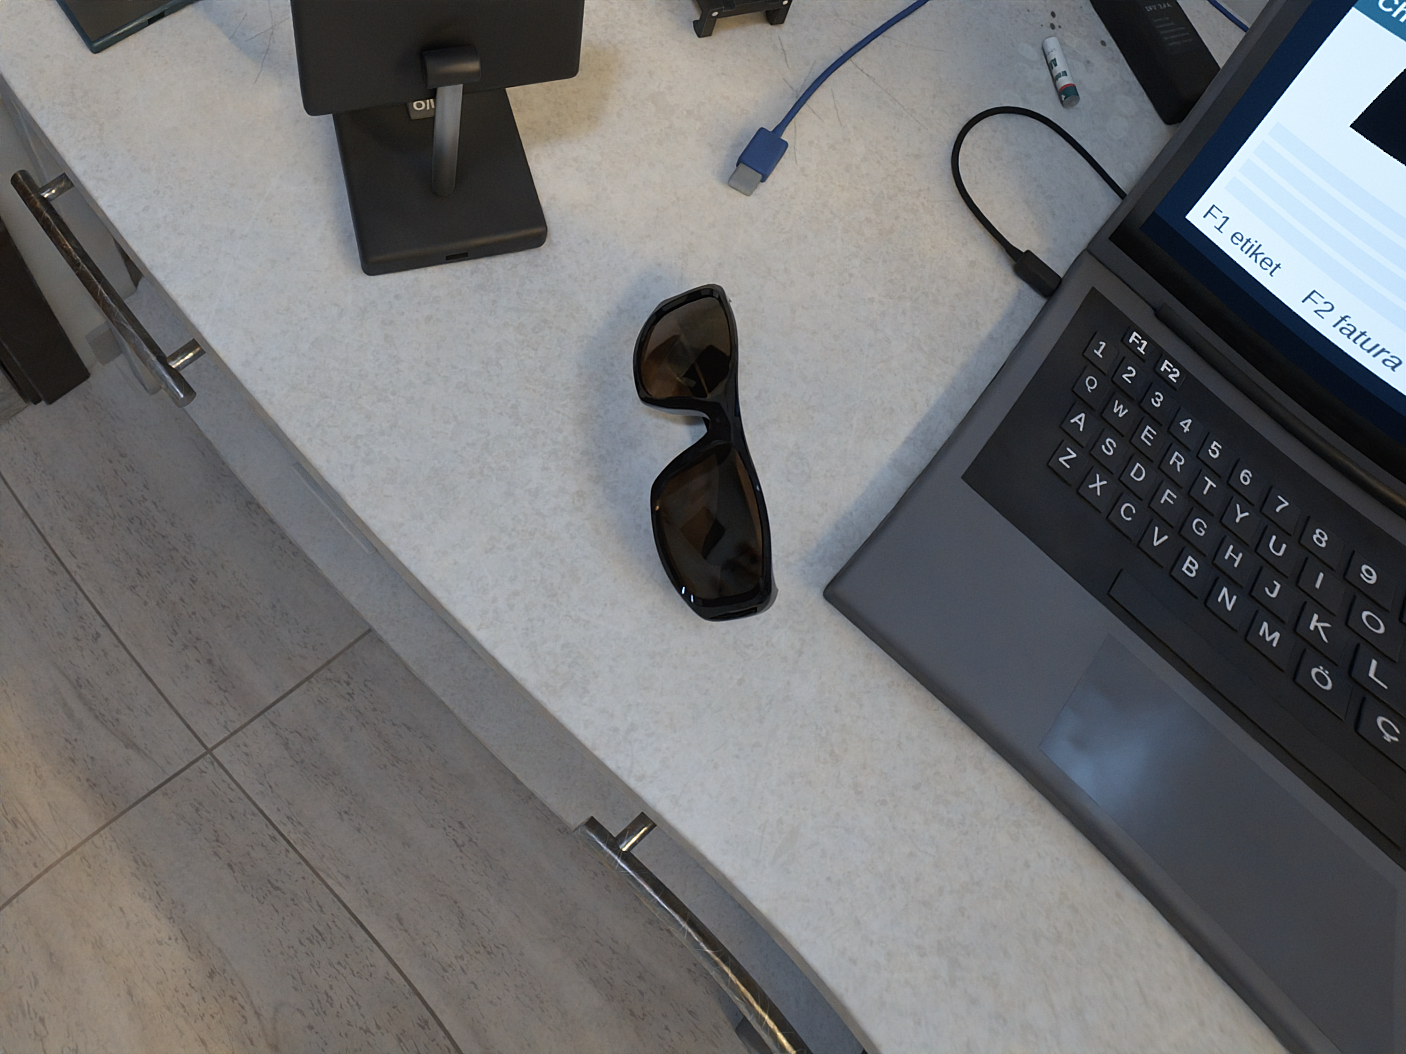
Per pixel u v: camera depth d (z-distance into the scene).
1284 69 0.380
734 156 0.520
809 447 0.429
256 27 0.557
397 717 0.982
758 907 0.312
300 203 0.495
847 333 0.463
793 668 0.370
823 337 0.461
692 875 0.714
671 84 0.545
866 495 0.415
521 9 0.422
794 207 0.503
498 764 0.953
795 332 0.463
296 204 0.495
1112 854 0.312
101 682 0.981
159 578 1.060
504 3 0.418
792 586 0.391
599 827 0.398
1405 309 0.364
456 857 0.889
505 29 0.426
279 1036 0.783
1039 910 0.311
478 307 0.467
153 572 1.064
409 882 0.871
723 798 0.338
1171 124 0.537
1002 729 0.335
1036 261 0.470
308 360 0.448
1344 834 0.317
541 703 0.363
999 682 0.346
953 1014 0.294
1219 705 0.338
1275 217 0.395
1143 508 0.388
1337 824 0.319
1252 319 0.412
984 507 0.393
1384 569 0.370
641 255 0.485
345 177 0.489
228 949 0.822
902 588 0.373
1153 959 0.306
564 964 0.825
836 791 0.337
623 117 0.532
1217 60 0.573
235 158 0.508
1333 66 0.364
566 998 0.808
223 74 0.538
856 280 0.479
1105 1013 0.297
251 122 0.521
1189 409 0.416
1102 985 0.301
